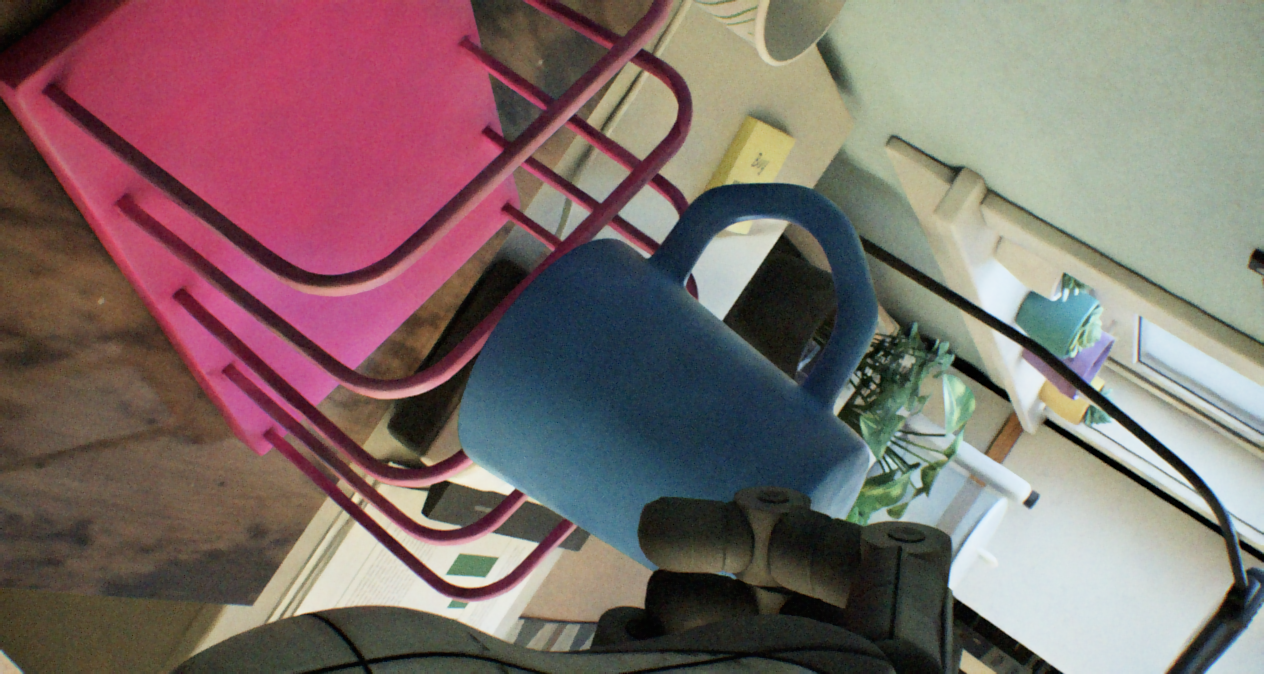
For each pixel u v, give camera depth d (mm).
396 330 705
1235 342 1044
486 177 408
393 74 567
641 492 430
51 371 530
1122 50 708
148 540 635
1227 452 1919
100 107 458
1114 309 1692
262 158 532
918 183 1200
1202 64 664
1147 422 1959
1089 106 811
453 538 538
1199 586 2009
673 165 898
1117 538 2057
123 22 447
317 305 610
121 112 466
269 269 397
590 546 3334
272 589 787
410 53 568
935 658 214
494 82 656
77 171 465
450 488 813
